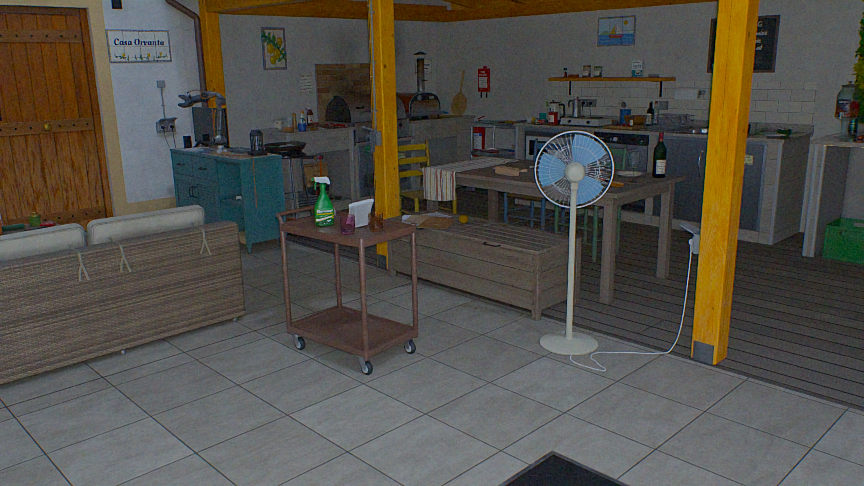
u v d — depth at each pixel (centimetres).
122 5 645.9
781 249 583.8
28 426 317.1
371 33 507.4
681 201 646.3
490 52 862.6
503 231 472.7
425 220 503.0
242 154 610.9
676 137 640.5
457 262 474.7
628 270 533.7
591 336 407.7
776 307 449.2
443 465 280.0
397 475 273.8
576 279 456.5
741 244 601.4
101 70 642.0
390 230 369.2
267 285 514.3
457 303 468.0
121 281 384.0
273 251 608.4
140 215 401.6
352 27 829.2
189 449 295.4
